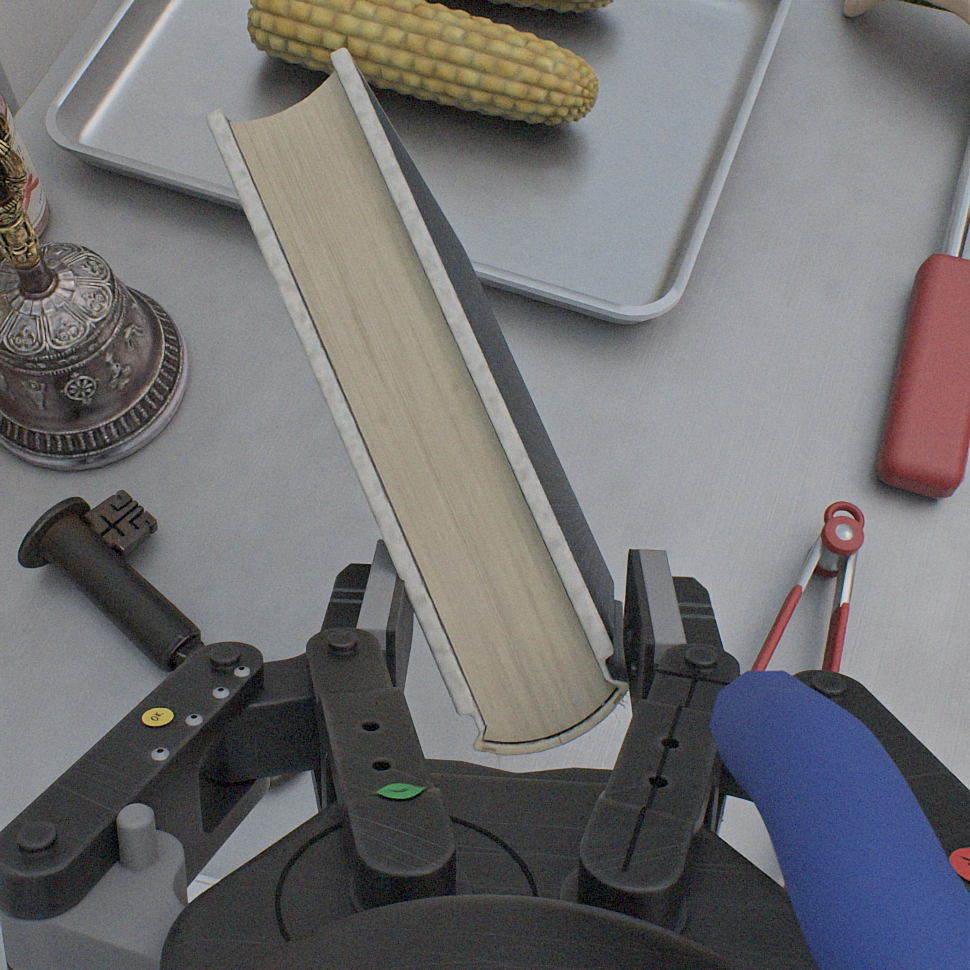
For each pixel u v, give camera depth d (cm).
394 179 23.7
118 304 54.5
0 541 56.2
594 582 26.9
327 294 24.1
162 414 57.7
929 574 52.7
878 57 66.7
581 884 15.0
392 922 11.8
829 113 65.1
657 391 57.8
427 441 23.5
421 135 66.0
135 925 16.1
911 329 56.4
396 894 14.9
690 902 15.4
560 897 15.4
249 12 66.0
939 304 56.5
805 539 53.8
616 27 68.8
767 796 5.9
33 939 16.3
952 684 50.4
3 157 45.4
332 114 24.3
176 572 54.9
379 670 20.1
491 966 11.1
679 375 58.1
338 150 24.2
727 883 15.7
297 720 20.5
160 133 67.3
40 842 16.3
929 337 55.7
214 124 24.4
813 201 62.4
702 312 59.7
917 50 66.8
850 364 57.8
